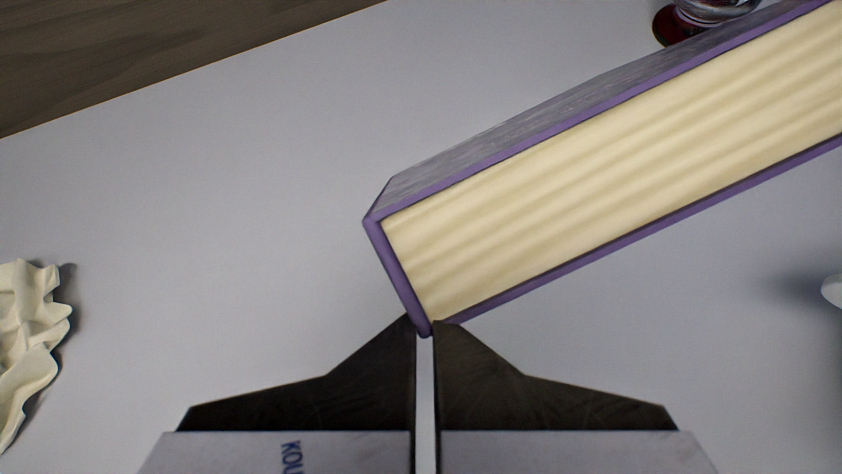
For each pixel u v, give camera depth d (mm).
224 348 387
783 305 386
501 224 124
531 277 127
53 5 509
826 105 121
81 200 460
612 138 122
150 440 356
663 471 68
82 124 505
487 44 538
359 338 387
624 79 157
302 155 475
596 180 123
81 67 570
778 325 379
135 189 464
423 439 350
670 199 124
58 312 392
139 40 577
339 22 565
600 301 393
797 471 331
